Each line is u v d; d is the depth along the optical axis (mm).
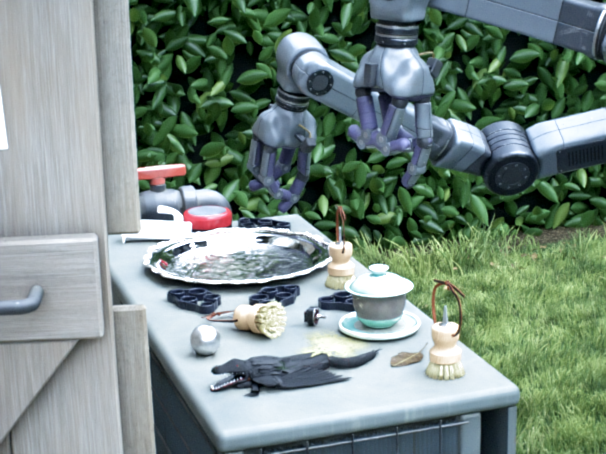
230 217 2598
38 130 1266
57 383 1330
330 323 2114
